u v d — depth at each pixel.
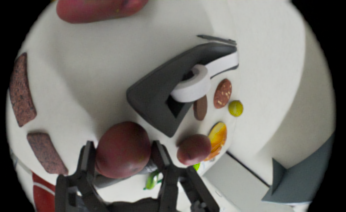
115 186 0.187
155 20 0.088
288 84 0.127
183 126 0.213
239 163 0.718
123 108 0.125
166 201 0.054
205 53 0.111
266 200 0.198
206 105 0.203
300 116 0.117
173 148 0.232
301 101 0.101
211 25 0.128
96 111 0.105
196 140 0.200
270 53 0.130
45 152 0.058
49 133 0.066
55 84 0.057
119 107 0.121
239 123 0.438
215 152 0.296
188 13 0.099
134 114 0.138
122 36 0.081
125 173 0.085
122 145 0.082
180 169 0.094
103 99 0.104
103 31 0.066
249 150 0.480
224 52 0.107
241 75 0.267
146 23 0.086
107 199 0.196
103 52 0.079
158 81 0.088
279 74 0.141
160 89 0.082
